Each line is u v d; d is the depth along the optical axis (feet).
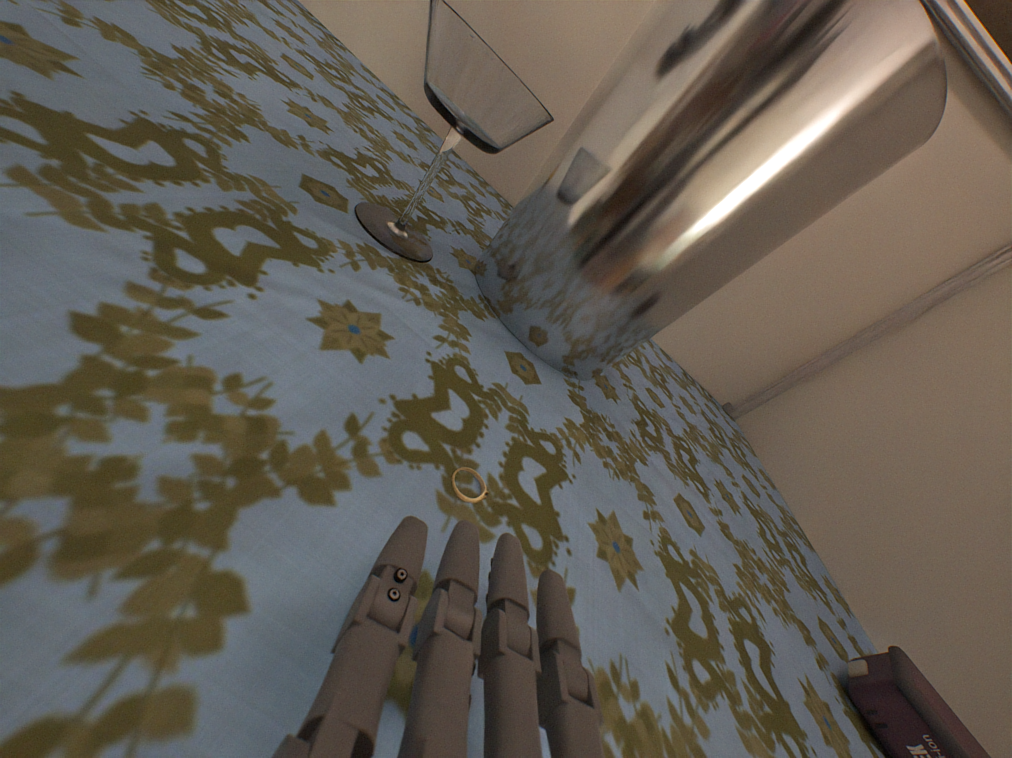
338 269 0.765
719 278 0.981
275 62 1.328
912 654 1.349
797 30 0.665
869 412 2.057
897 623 1.429
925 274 2.178
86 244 0.460
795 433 2.327
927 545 1.511
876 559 1.605
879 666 1.008
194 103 0.819
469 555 0.392
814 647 1.079
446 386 0.745
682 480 1.264
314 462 0.466
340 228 0.877
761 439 2.497
